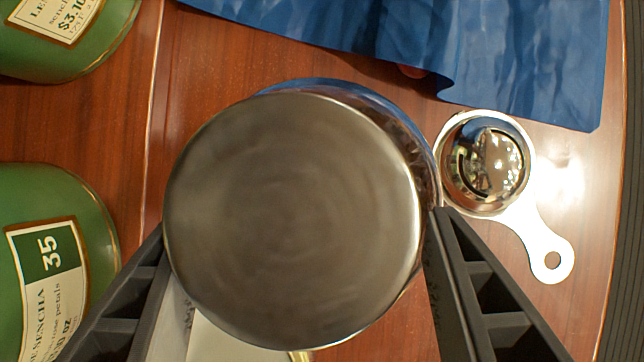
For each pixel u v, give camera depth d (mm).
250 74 307
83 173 294
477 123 280
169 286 85
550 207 293
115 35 274
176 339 85
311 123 80
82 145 293
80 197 269
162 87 301
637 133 1121
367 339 307
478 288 88
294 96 80
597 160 288
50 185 250
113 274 280
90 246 257
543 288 295
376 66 299
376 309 80
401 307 304
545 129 291
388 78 299
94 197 283
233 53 307
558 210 292
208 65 309
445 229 96
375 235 79
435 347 303
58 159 296
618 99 285
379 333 306
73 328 242
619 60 283
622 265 1139
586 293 292
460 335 77
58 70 263
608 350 1150
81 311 245
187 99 311
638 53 1112
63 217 238
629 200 1133
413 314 304
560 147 290
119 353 79
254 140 81
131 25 283
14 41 206
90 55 269
